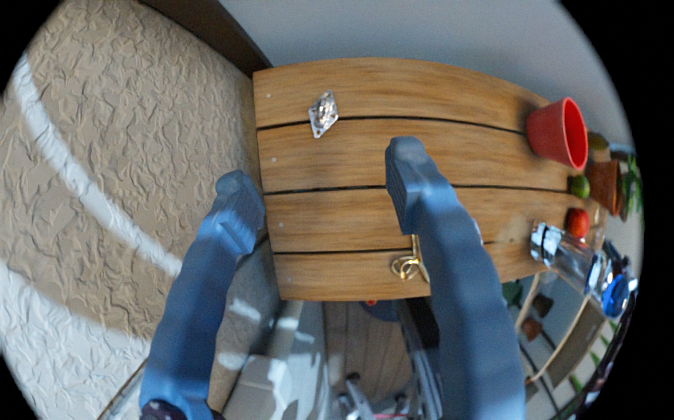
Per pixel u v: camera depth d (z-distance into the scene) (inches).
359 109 8.77
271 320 14.17
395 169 3.20
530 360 18.62
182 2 2.94
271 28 6.62
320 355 41.70
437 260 2.11
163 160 5.26
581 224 5.49
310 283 12.00
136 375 3.30
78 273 2.35
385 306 33.47
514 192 8.33
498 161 8.09
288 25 6.54
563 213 7.46
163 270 5.21
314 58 10.22
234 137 9.93
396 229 10.28
